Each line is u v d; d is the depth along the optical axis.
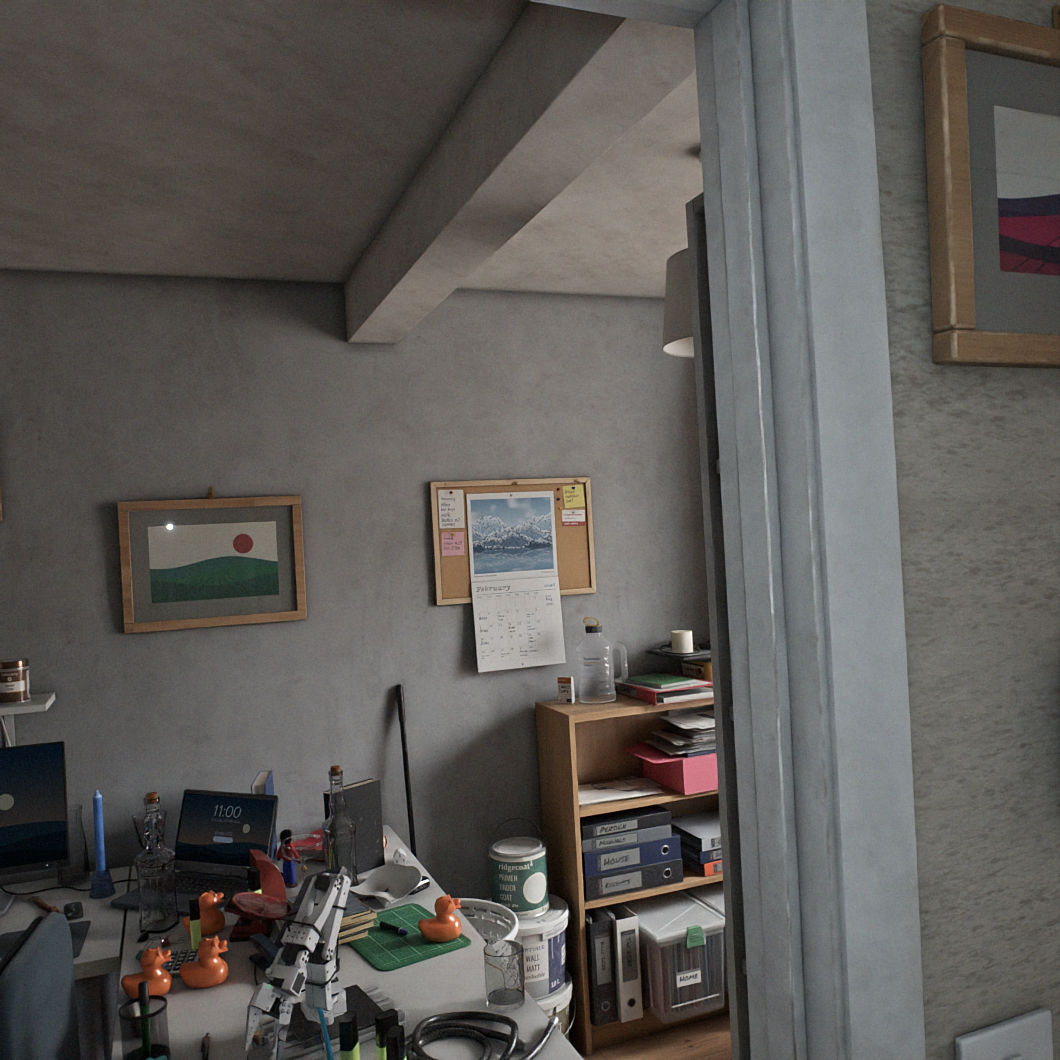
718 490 1.138
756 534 0.631
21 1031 1.539
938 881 0.626
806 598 0.601
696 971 2.884
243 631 2.815
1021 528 0.663
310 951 1.604
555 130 1.477
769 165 0.615
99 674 2.665
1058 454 0.679
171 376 2.759
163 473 2.744
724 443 0.681
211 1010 1.787
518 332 3.169
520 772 3.128
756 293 0.621
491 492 3.107
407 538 3.009
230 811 2.535
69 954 1.837
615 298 3.308
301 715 2.871
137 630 2.689
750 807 0.671
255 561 2.821
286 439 2.877
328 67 1.608
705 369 1.136
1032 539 0.666
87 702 2.652
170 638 2.739
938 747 0.629
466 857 3.051
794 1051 0.617
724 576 1.138
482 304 3.124
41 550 2.619
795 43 0.593
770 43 0.607
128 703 2.691
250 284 2.850
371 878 2.369
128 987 1.832
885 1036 0.592
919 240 0.635
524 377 3.173
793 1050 0.617
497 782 3.097
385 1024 1.506
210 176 2.048
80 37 1.463
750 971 0.680
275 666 2.846
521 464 3.160
